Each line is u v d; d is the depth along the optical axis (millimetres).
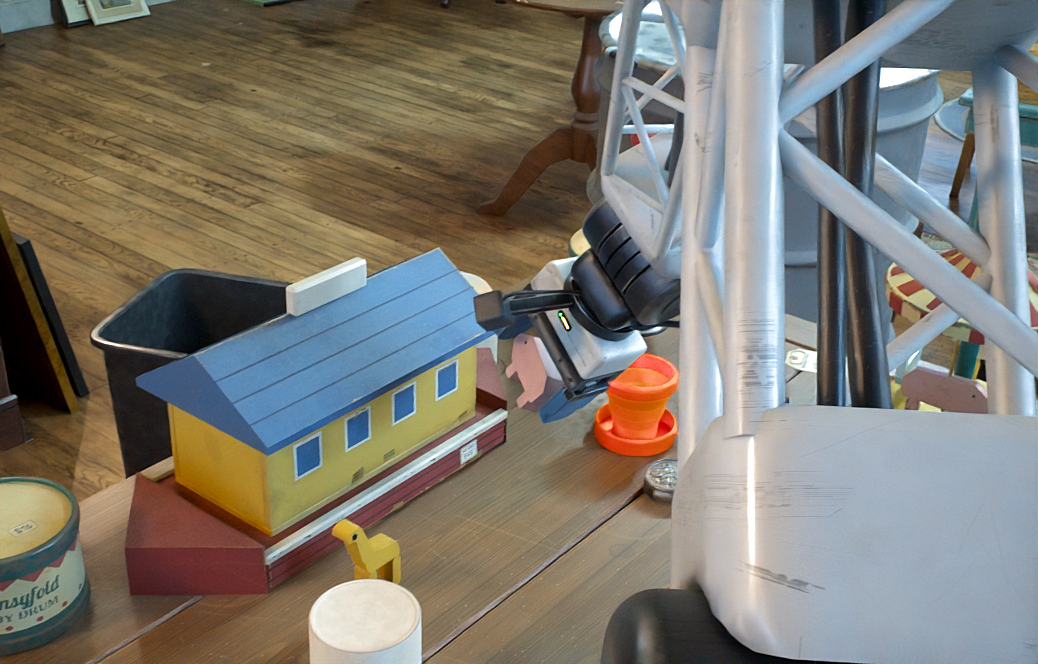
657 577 1151
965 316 274
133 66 4988
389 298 1211
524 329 1132
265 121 4497
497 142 4408
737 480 260
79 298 3251
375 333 1176
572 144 3687
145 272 3398
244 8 5833
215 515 1147
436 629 1078
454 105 4743
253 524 1133
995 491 254
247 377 1082
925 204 367
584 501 1249
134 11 5599
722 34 328
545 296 1008
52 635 1047
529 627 1085
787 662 250
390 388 1154
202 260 3478
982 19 356
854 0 343
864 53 288
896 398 1327
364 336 1169
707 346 352
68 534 1034
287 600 1103
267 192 3924
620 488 1271
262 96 4738
